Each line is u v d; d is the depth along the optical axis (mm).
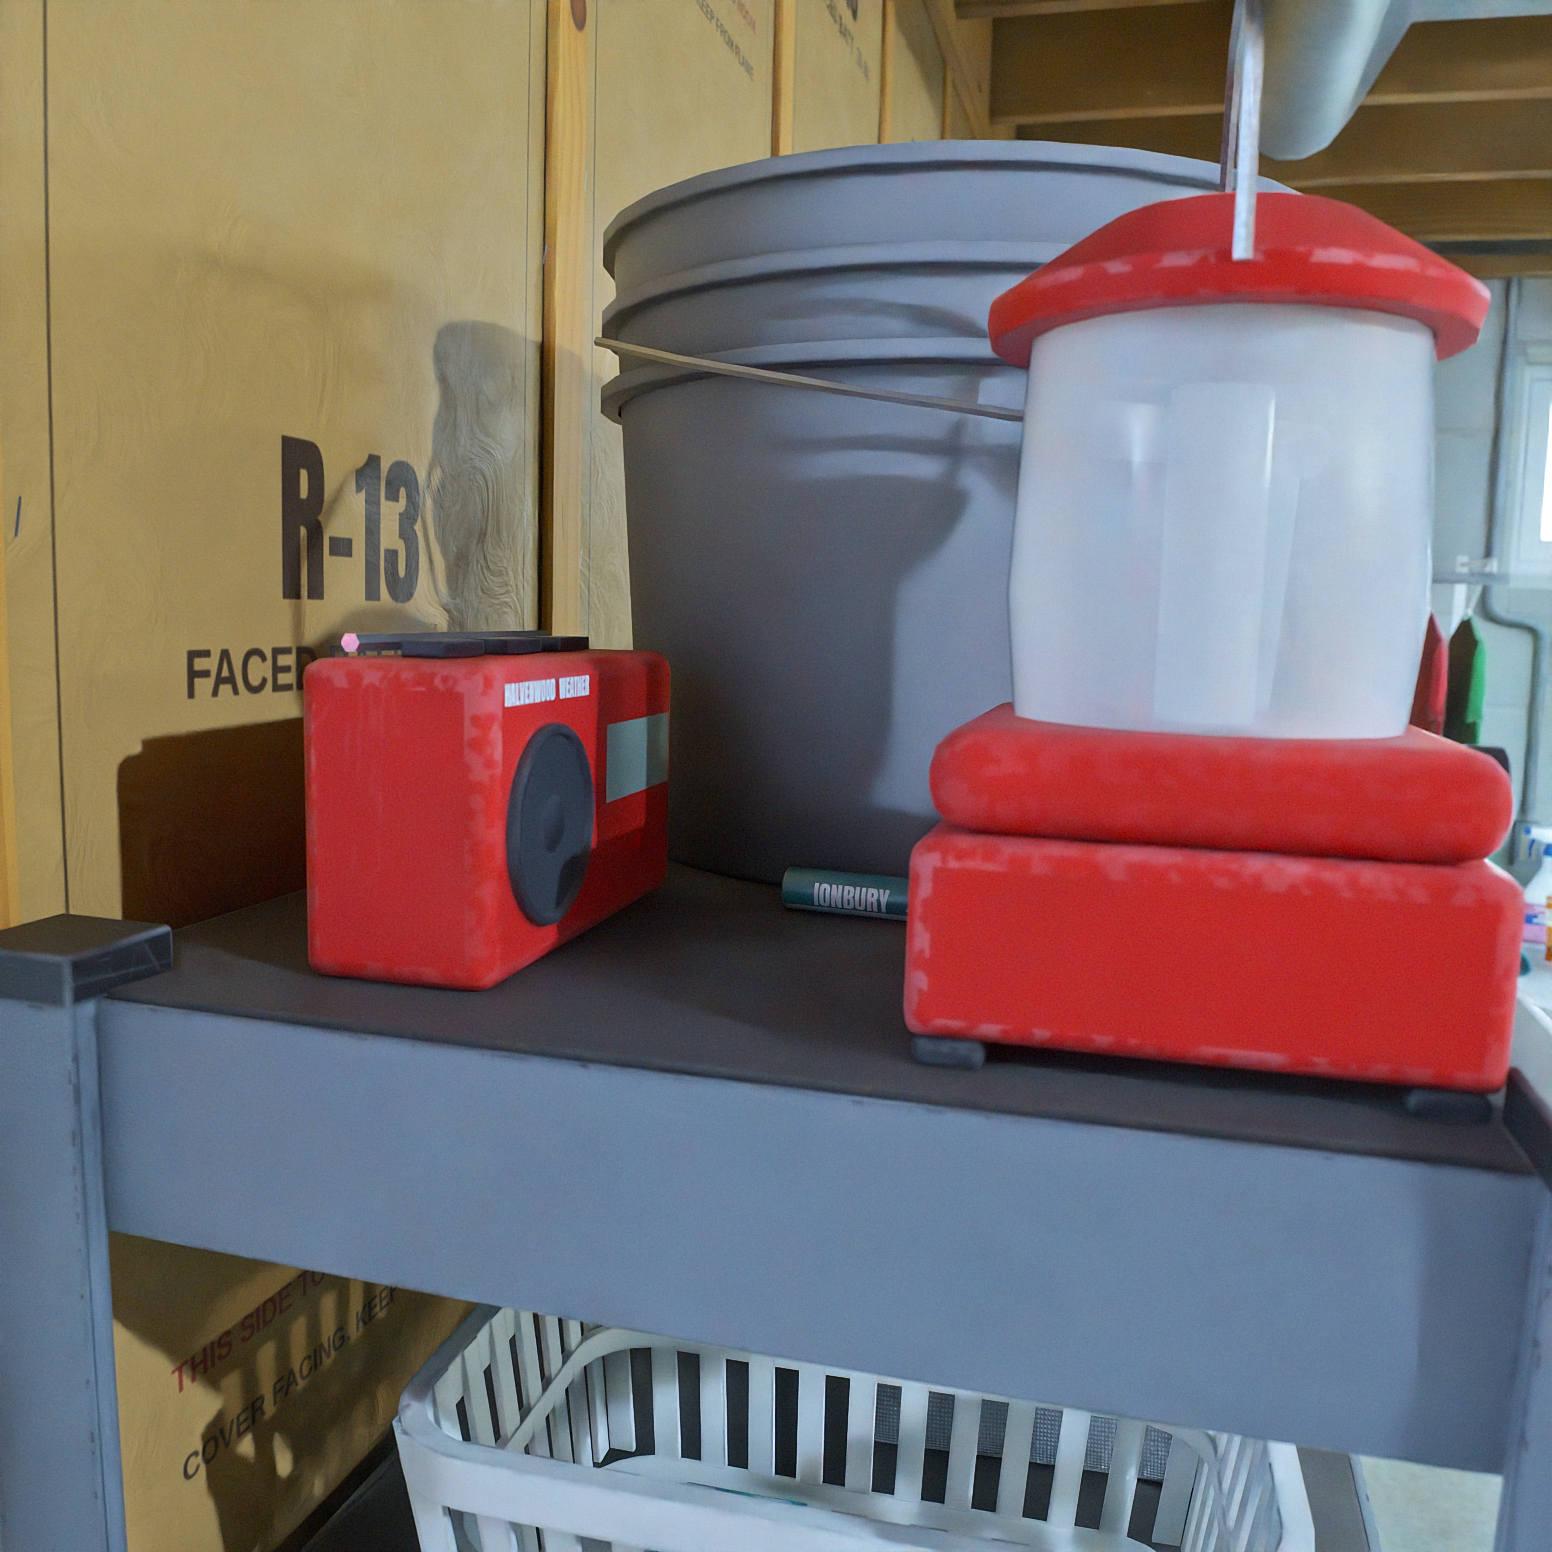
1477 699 2568
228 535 449
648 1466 532
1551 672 2946
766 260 443
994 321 316
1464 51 1969
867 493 448
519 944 355
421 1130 312
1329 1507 526
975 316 431
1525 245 2865
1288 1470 377
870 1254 285
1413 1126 268
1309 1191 258
